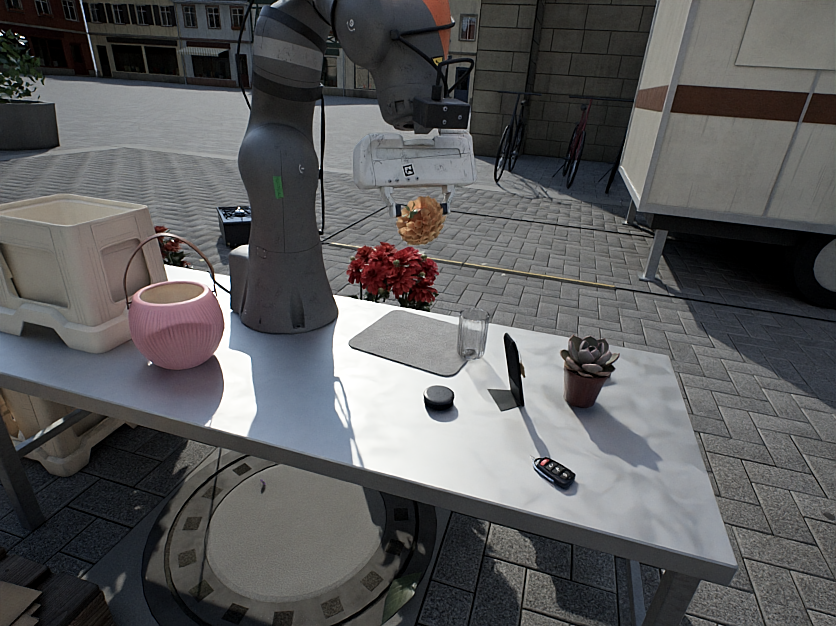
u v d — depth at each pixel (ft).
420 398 3.023
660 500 2.377
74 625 2.944
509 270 10.369
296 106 3.290
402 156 2.394
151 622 3.349
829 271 9.355
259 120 3.345
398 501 4.466
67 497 4.260
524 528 2.307
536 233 13.453
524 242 12.619
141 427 5.151
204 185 16.333
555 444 2.708
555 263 11.141
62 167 17.552
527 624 3.508
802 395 6.638
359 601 3.581
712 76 8.444
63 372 3.026
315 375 3.181
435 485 2.369
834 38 7.769
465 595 3.676
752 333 8.347
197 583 3.624
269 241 3.424
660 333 8.104
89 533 3.951
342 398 2.969
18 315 3.293
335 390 3.041
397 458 2.523
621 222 15.342
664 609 2.372
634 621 2.832
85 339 3.202
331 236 11.875
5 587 2.946
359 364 3.341
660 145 9.052
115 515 4.124
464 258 11.038
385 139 2.310
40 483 4.382
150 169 18.281
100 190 14.741
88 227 3.065
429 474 2.434
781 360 7.509
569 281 10.037
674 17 9.965
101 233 3.156
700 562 2.102
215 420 2.704
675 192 9.364
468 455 2.580
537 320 8.255
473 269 10.402
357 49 2.217
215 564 3.777
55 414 4.288
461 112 2.119
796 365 7.394
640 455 2.671
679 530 2.217
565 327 8.072
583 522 2.222
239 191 15.839
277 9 2.935
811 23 7.770
